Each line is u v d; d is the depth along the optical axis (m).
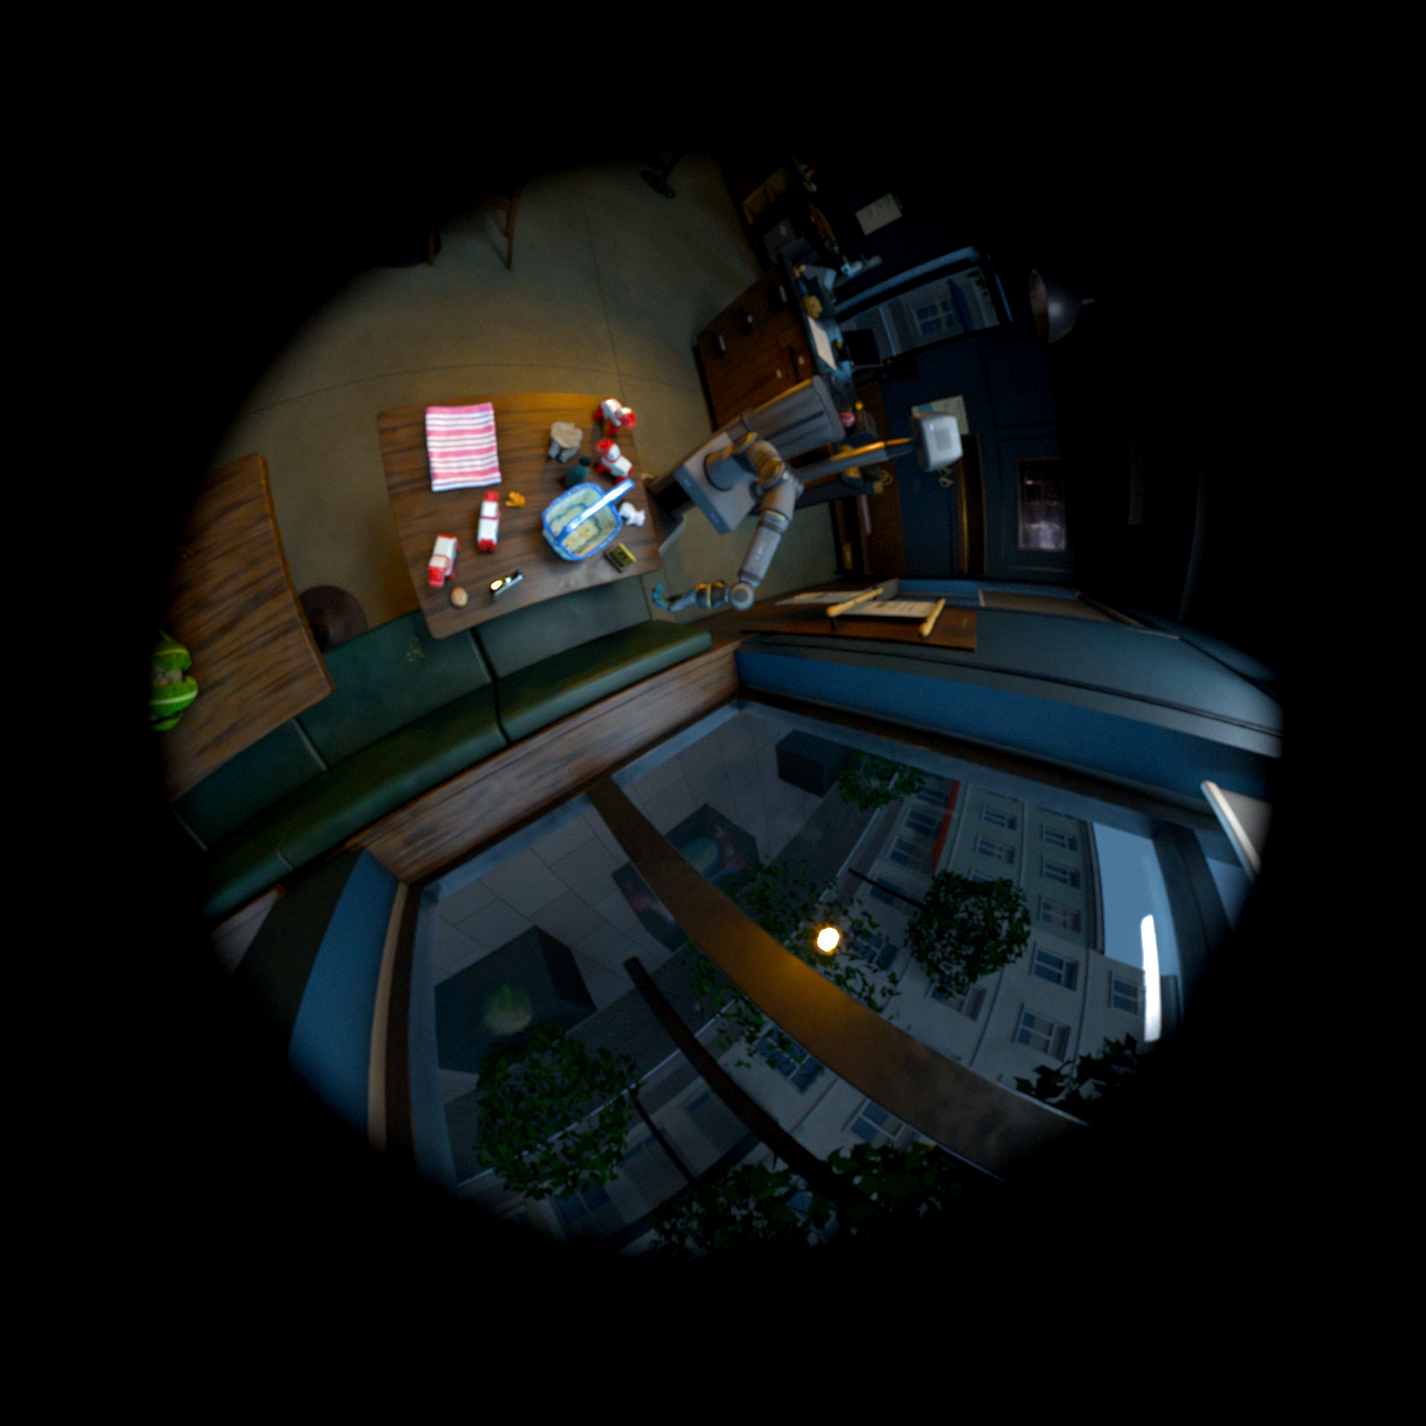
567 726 0.623
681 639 0.858
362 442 0.398
